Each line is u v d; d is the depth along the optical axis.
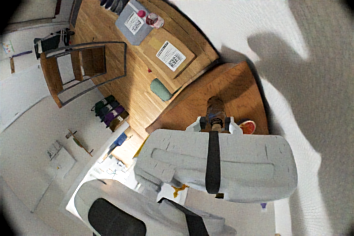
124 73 1.033
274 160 0.056
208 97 0.202
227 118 0.135
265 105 0.189
